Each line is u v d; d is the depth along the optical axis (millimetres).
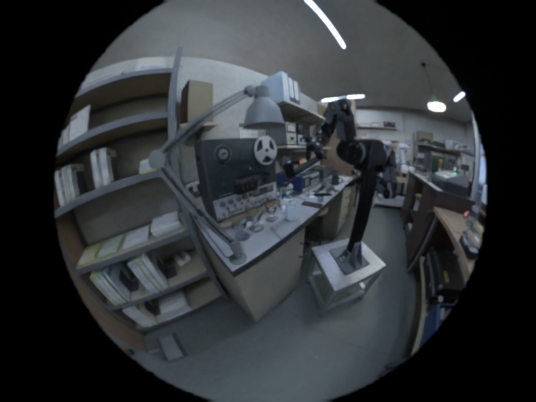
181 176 772
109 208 399
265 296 620
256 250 495
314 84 2082
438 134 1200
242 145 659
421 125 1596
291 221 698
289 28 633
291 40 850
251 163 724
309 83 2061
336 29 505
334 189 1137
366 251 740
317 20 440
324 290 903
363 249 768
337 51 912
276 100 995
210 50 875
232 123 987
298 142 1168
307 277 984
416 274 598
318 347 403
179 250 827
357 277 560
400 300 473
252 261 449
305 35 727
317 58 1182
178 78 542
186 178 819
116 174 375
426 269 410
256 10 355
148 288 404
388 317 398
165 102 563
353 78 1517
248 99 1029
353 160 480
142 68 221
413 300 375
